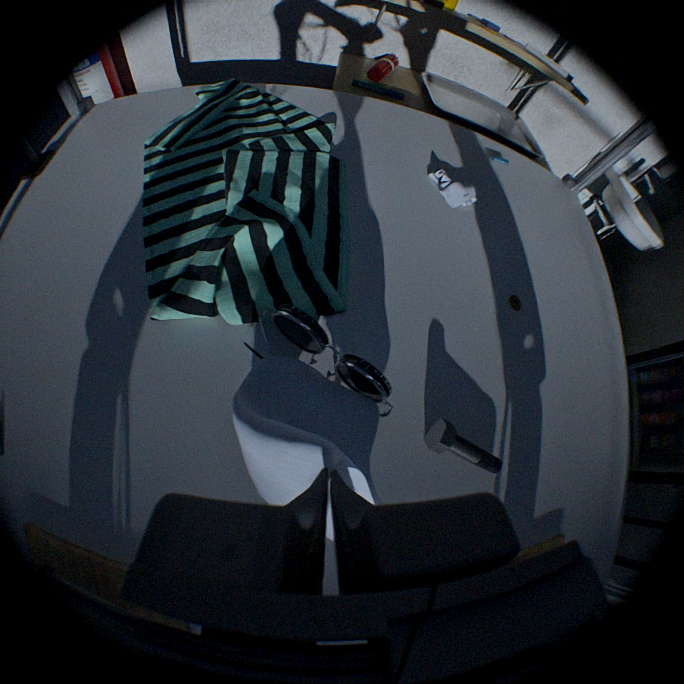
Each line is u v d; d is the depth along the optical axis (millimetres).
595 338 354
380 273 292
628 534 859
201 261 244
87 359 212
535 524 259
